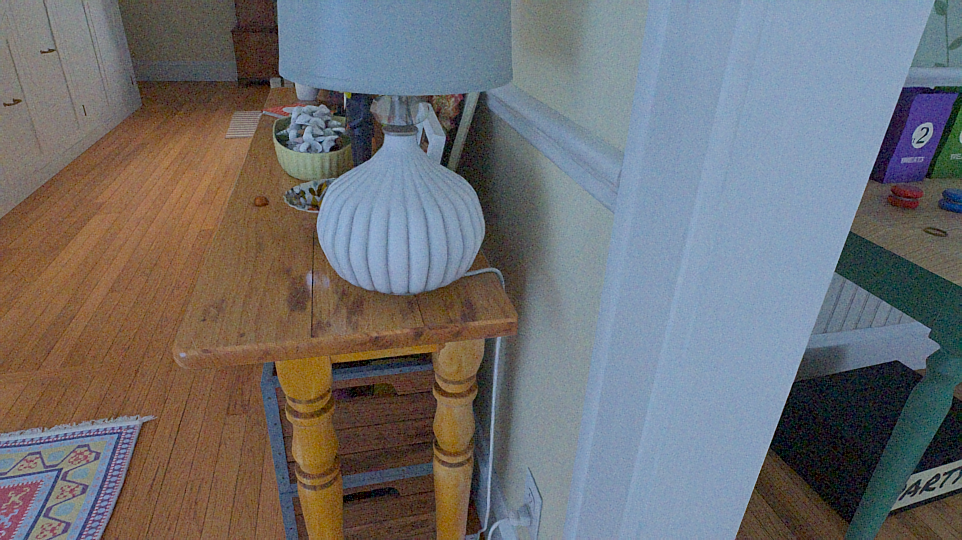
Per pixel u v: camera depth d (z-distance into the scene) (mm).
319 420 848
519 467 1026
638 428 545
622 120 568
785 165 426
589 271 671
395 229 627
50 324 1932
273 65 5729
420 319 677
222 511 1310
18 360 1755
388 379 995
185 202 2949
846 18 383
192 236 2593
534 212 844
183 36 5664
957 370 958
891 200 1119
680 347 495
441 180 674
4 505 1285
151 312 2026
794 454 1494
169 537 1245
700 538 631
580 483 688
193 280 2241
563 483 811
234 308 679
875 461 1274
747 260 460
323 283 743
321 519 943
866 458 1293
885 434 1353
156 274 2269
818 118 414
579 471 685
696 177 428
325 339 635
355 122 957
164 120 4397
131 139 3904
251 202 979
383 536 1175
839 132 425
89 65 3828
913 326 1832
